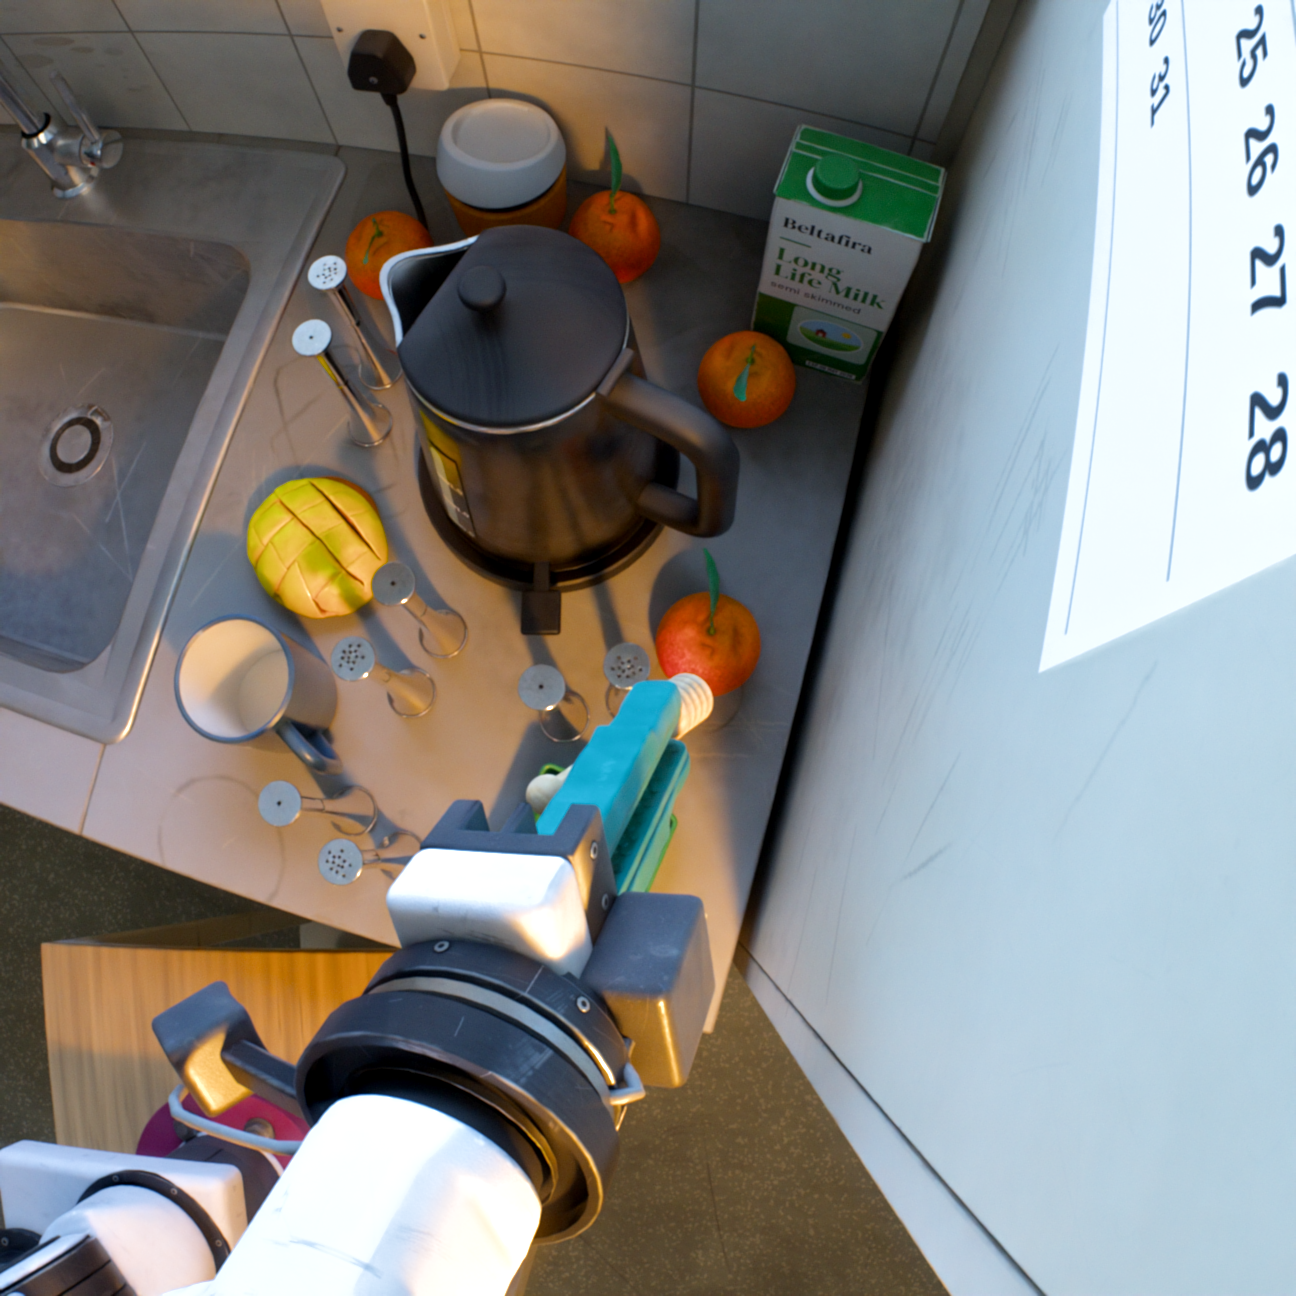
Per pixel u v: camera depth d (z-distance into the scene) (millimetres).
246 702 660
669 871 644
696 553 685
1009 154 417
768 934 591
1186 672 160
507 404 471
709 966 236
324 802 577
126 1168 539
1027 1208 156
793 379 664
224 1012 226
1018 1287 150
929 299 585
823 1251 1414
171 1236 497
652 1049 211
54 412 895
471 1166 165
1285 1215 90
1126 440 211
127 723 661
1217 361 169
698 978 226
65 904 1520
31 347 910
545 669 528
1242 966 119
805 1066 387
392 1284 141
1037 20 397
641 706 322
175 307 868
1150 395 201
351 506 663
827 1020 366
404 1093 177
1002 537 304
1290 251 143
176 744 661
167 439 886
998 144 450
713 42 555
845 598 652
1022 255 356
